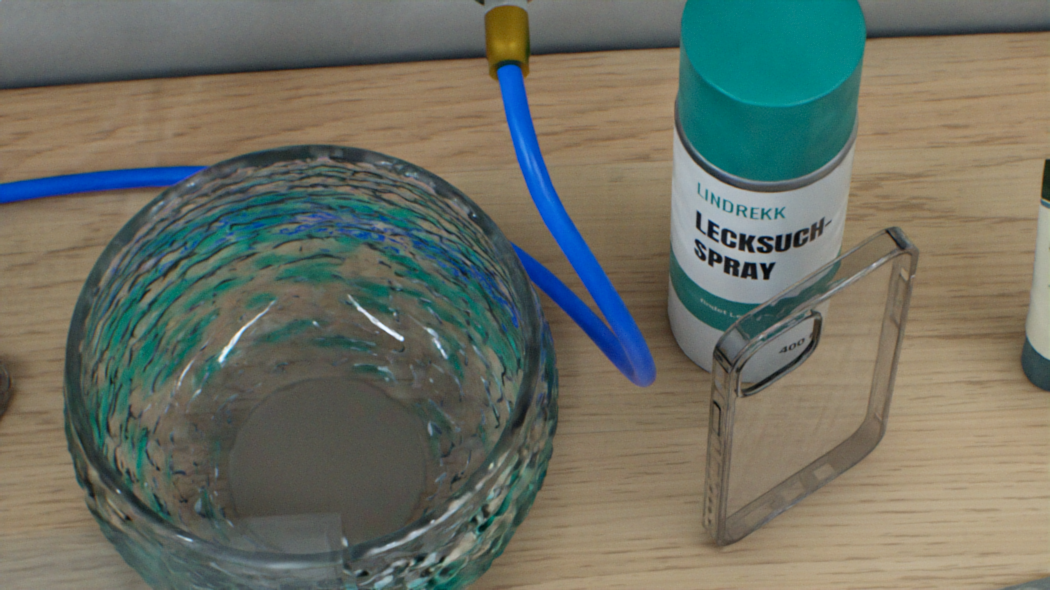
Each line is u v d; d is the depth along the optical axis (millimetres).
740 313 1065
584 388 1115
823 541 1088
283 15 1150
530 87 1174
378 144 1162
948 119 1170
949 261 1141
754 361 1098
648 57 1181
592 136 1164
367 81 1175
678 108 990
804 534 1090
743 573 1082
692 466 1101
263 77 1175
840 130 970
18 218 1146
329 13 1151
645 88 1175
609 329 1085
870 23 1186
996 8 1181
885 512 1094
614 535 1089
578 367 1119
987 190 1156
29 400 1111
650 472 1100
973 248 1144
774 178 978
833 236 1039
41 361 1118
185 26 1151
